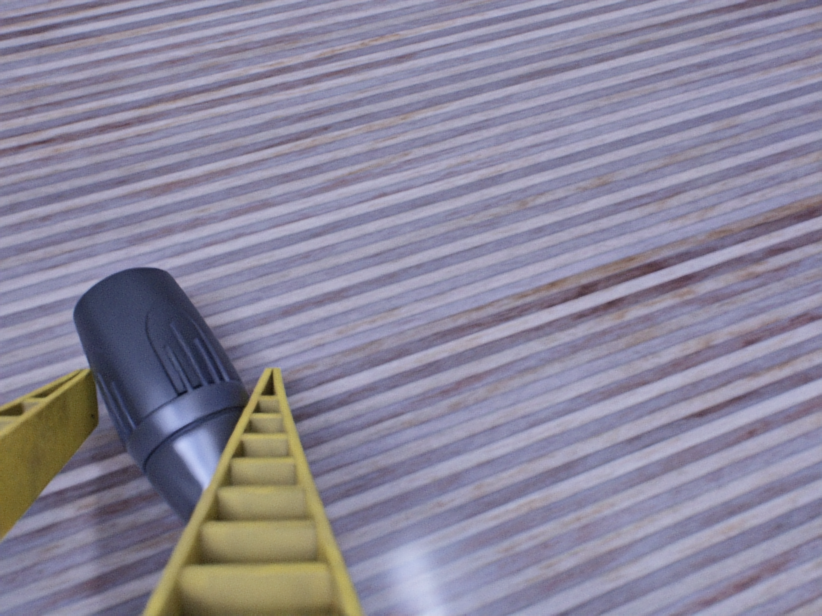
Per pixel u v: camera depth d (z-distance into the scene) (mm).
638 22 286
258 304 214
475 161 246
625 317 218
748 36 285
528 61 272
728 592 180
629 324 217
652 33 283
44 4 275
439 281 221
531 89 265
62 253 220
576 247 230
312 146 246
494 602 176
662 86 269
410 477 190
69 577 174
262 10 280
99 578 174
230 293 216
